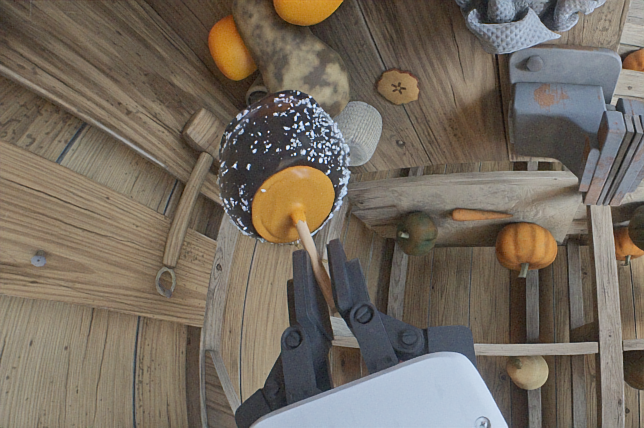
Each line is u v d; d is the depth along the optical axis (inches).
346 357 23.39
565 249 36.74
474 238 30.05
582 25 8.43
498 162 39.93
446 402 3.12
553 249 26.39
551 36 7.62
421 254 23.37
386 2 6.18
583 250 36.86
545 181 19.78
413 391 3.06
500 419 3.31
